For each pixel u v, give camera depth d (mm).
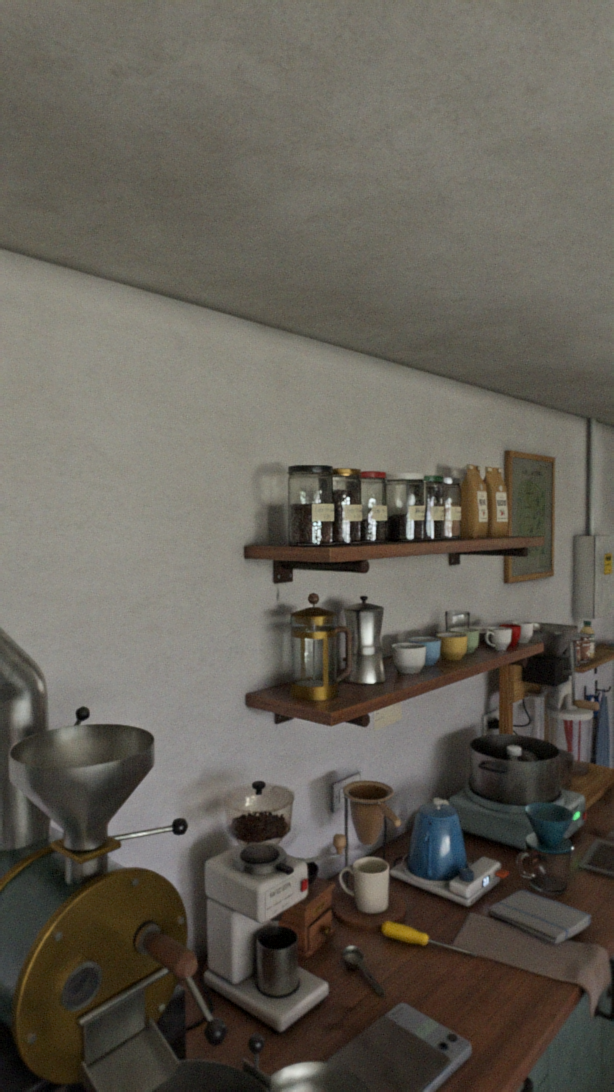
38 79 678
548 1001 1300
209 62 655
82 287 1203
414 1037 1179
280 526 1590
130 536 1289
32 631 1151
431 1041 1177
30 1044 790
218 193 916
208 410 1421
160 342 1328
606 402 2588
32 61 651
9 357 1110
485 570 2345
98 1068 847
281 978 1265
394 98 713
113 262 1157
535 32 617
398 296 1344
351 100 715
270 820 1339
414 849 1725
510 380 2165
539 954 1437
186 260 1150
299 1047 1191
